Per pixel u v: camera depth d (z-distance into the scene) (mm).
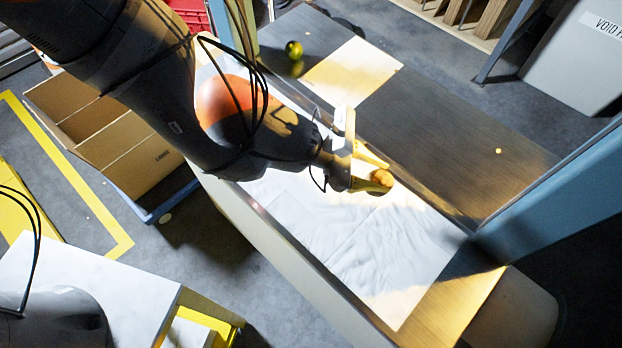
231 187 741
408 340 593
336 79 899
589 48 1645
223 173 483
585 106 1840
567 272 1447
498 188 744
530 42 2166
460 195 734
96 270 659
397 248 674
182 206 1580
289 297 1386
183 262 1452
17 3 278
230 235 1513
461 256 668
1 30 1828
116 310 624
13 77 1971
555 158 784
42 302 532
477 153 788
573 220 461
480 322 816
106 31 330
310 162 545
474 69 2042
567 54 1732
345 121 515
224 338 1175
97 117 1386
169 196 1419
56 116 1257
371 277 645
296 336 1315
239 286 1405
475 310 619
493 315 815
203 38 402
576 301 1389
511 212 543
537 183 510
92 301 618
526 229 537
